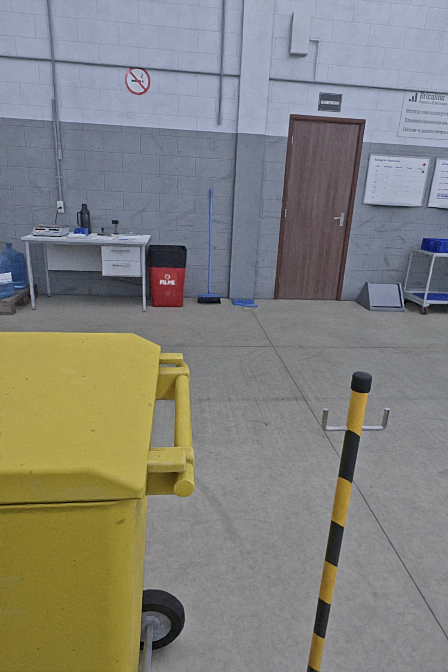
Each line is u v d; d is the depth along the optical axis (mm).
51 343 843
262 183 4826
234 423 2413
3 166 4488
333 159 4838
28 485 477
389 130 4784
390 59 4547
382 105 4690
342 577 1470
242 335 3903
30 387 659
